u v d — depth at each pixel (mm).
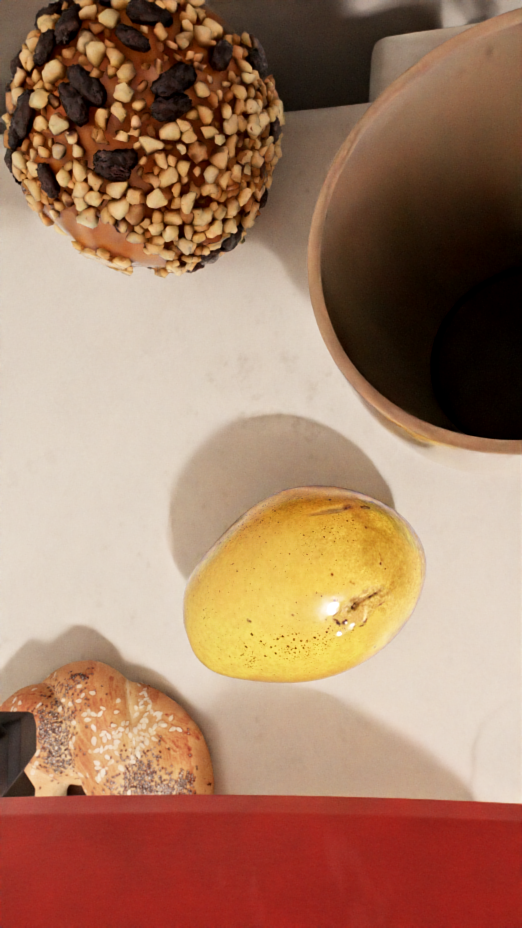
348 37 402
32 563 340
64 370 342
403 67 322
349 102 465
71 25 251
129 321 334
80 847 54
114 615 326
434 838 55
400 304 247
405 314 255
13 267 354
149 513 325
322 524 250
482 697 281
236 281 321
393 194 189
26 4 394
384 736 290
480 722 280
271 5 380
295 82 446
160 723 298
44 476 341
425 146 178
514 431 274
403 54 322
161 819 58
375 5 376
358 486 299
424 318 269
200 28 252
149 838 55
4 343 352
